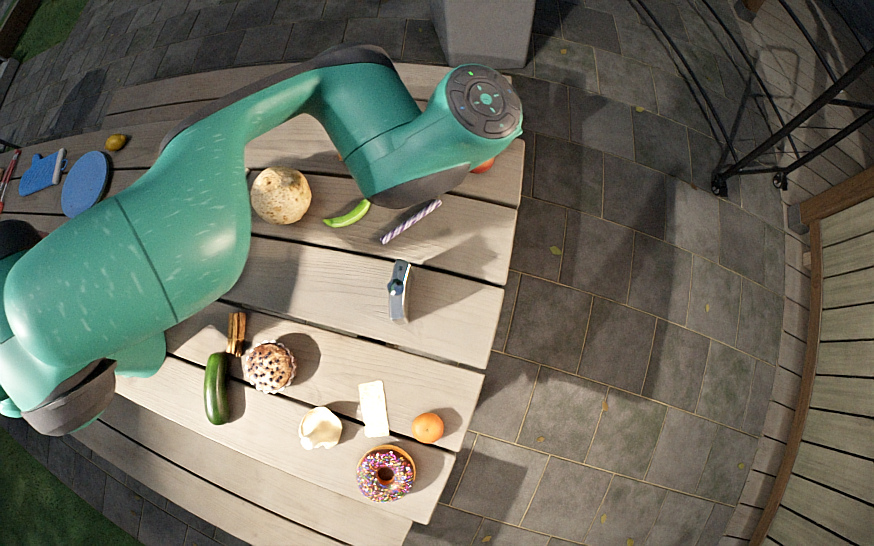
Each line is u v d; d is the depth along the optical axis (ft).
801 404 1.289
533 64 3.418
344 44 0.909
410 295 2.034
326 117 1.040
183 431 3.900
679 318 2.686
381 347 2.101
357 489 2.126
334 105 0.985
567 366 3.419
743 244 2.079
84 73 7.658
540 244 3.582
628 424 2.999
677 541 2.407
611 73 2.858
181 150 0.801
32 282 0.695
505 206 1.833
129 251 0.721
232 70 3.803
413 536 4.132
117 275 0.721
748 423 2.017
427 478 1.946
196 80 4.038
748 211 1.976
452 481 3.979
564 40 3.127
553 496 3.385
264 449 2.405
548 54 3.286
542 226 3.562
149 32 6.659
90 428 4.585
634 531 2.777
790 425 1.547
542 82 3.390
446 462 1.904
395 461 1.893
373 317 2.127
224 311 2.566
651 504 2.710
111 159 3.196
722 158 2.115
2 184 4.201
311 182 2.311
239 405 2.495
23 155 4.090
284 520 3.367
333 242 2.241
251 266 2.486
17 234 0.919
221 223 0.789
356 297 2.174
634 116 2.793
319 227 2.283
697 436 2.465
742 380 2.125
